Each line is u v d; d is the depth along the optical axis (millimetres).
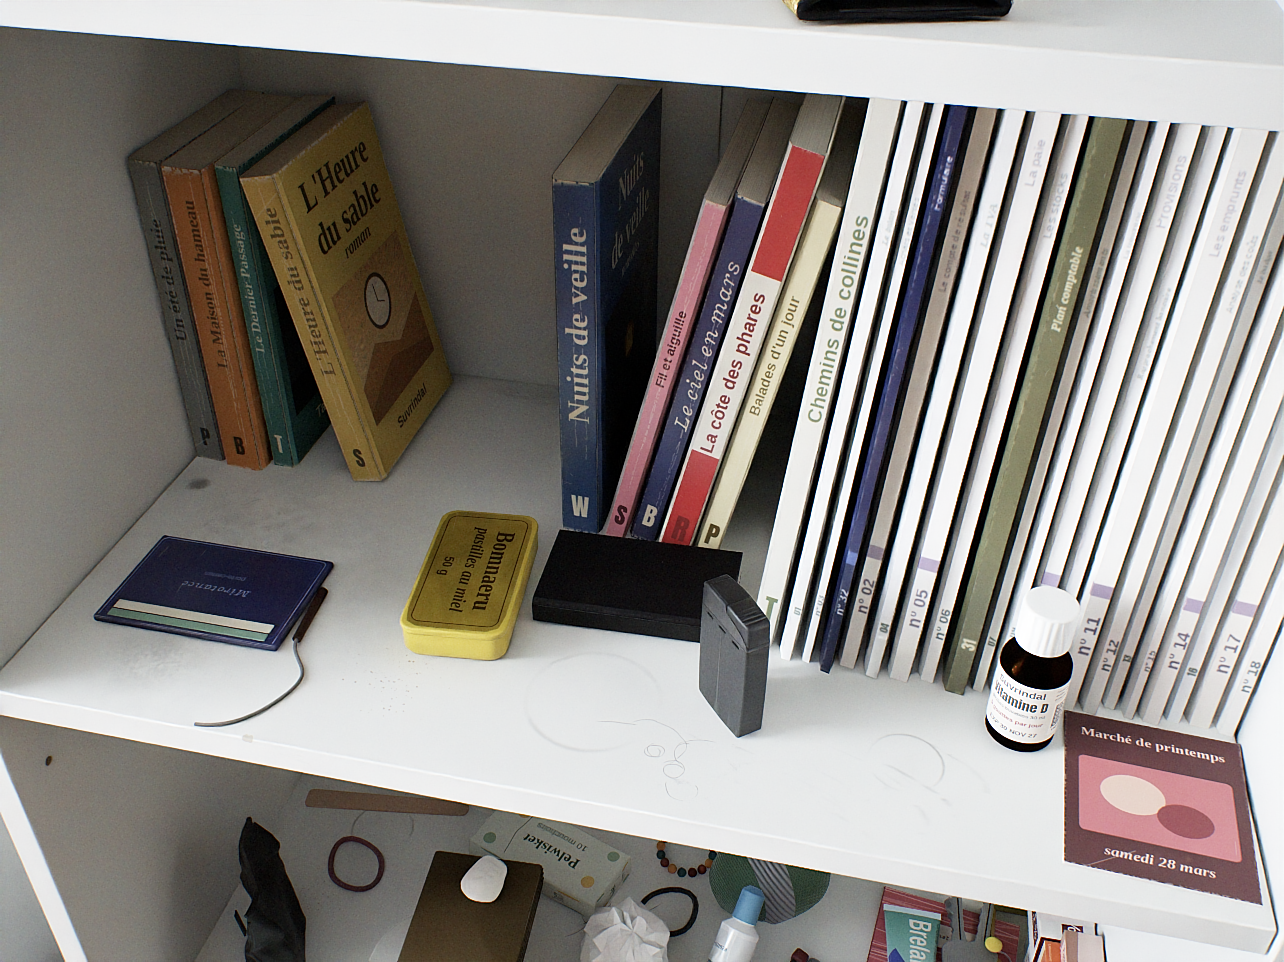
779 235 534
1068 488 506
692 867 870
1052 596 515
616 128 608
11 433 565
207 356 672
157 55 634
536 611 604
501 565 614
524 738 548
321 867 867
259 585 622
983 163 437
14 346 559
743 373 576
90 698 564
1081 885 488
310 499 689
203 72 677
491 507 685
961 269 470
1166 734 551
